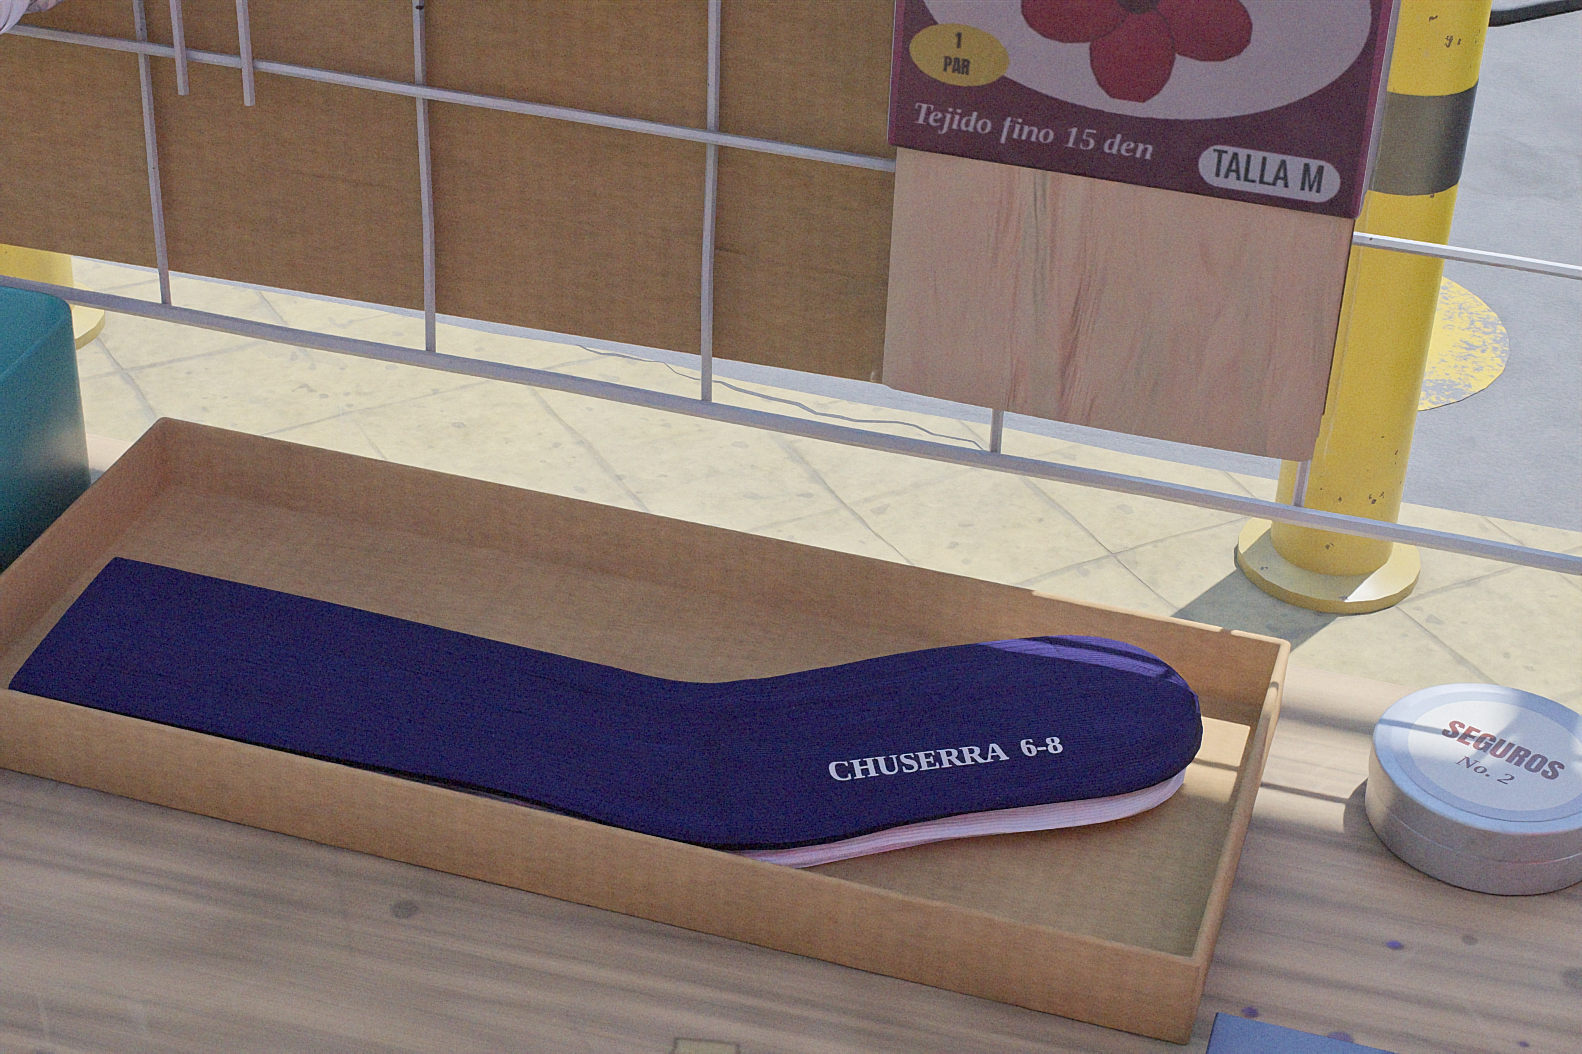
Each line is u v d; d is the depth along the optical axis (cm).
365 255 96.2
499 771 83.4
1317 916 82.7
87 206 98.4
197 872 82.5
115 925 80.3
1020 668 87.7
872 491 239.0
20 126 97.5
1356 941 81.8
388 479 96.8
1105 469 243.5
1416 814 83.7
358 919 81.0
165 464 99.2
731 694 86.5
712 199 90.5
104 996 77.8
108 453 102.1
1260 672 90.1
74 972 78.6
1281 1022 78.7
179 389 249.1
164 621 88.8
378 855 83.3
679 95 89.6
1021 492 239.8
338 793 82.5
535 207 93.3
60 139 97.3
